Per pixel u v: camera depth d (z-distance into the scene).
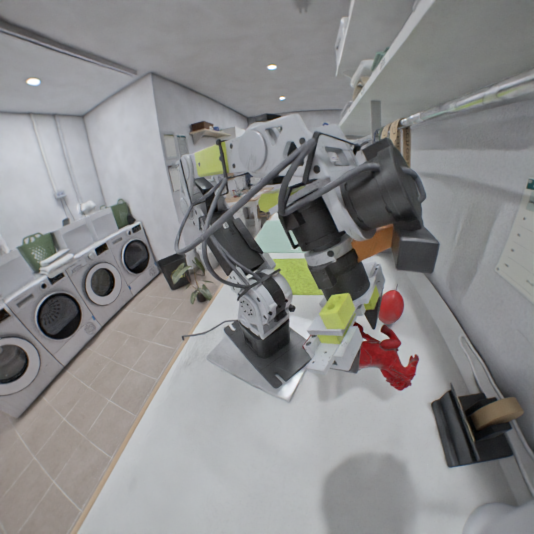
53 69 0.681
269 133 0.154
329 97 2.863
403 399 0.286
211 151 0.219
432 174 0.545
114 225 1.953
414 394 0.288
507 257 0.265
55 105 1.076
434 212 0.567
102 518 0.122
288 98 2.924
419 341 0.392
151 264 2.528
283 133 0.140
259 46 1.243
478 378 0.263
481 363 0.290
